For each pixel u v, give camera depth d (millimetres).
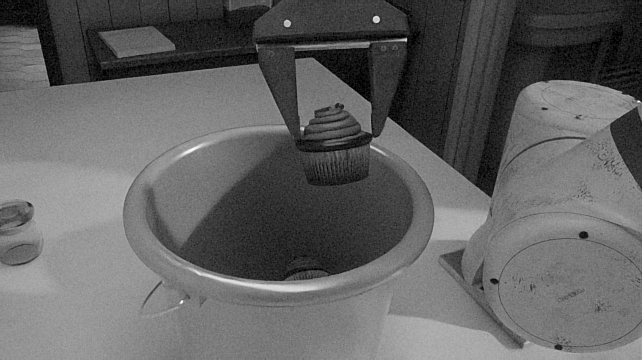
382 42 456
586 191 493
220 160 620
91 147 1130
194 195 608
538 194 527
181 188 587
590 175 495
